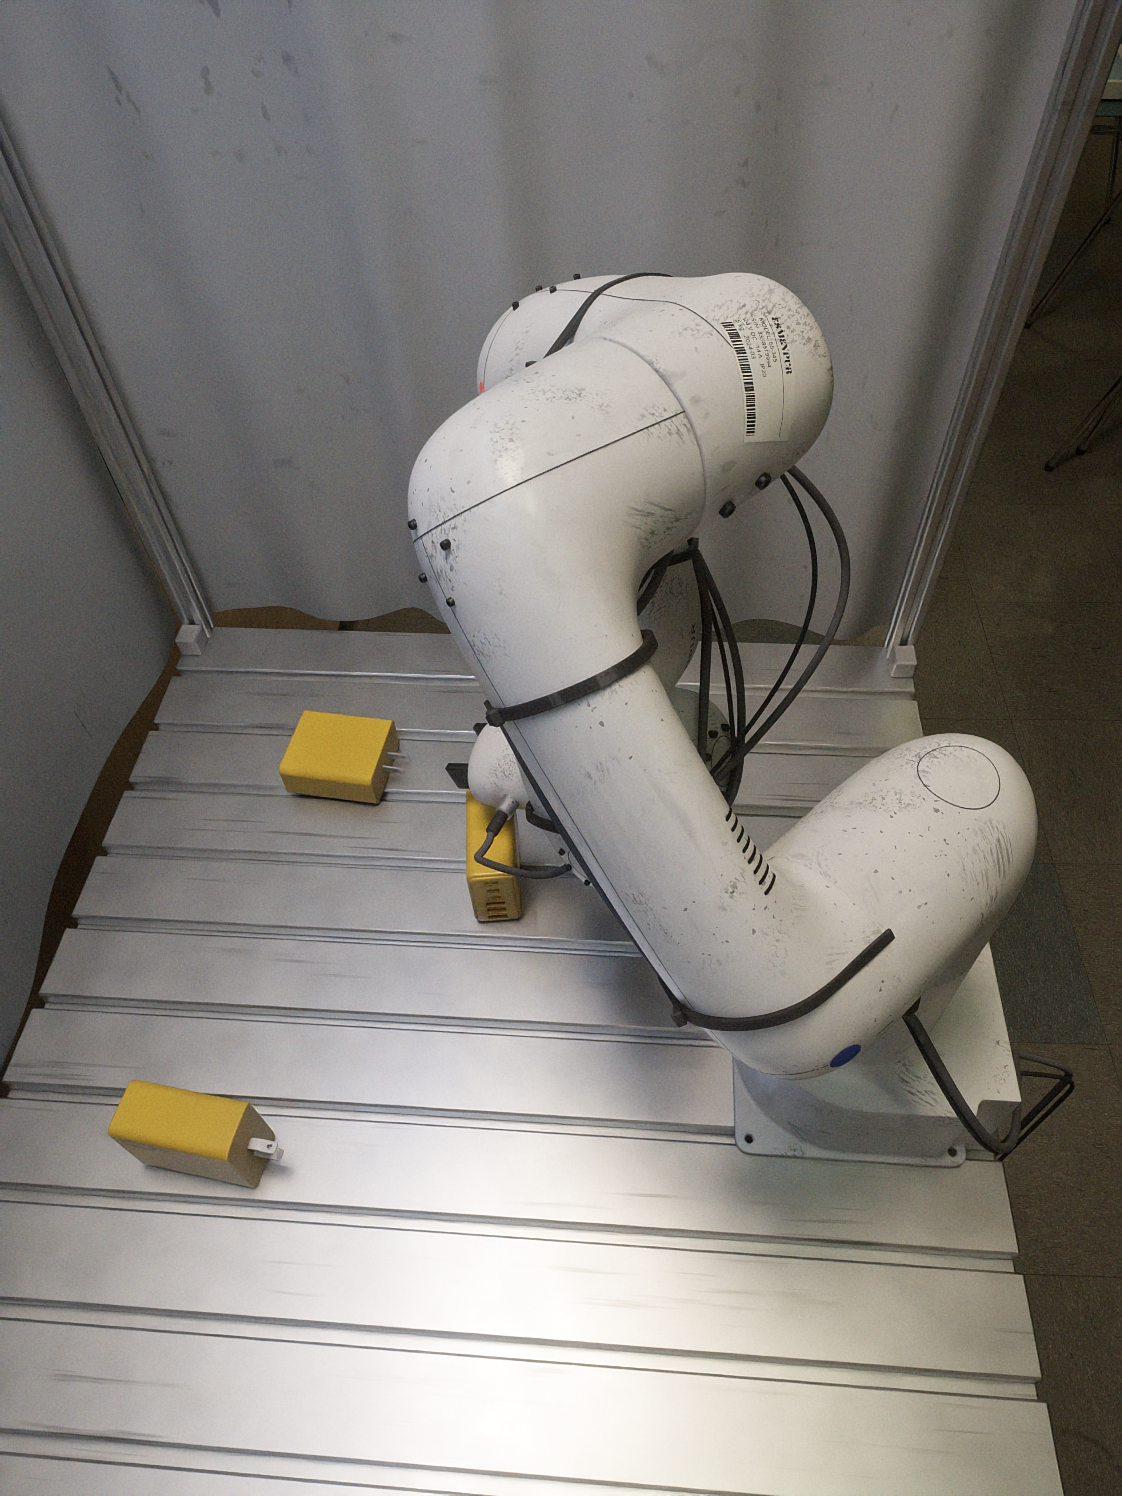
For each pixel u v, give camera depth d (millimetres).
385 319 645
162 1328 547
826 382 366
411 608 2069
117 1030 641
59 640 706
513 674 326
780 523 768
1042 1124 1396
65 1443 516
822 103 545
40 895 690
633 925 364
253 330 658
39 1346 533
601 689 315
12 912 649
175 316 667
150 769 770
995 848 386
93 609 735
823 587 798
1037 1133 1389
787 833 405
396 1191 575
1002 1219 556
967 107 527
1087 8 471
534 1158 584
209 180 586
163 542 772
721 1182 573
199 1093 555
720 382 337
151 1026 642
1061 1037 1471
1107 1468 1157
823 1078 532
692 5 501
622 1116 597
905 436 685
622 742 319
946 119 532
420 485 324
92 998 656
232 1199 576
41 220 600
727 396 338
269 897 697
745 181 568
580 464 312
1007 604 2021
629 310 363
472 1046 627
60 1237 566
